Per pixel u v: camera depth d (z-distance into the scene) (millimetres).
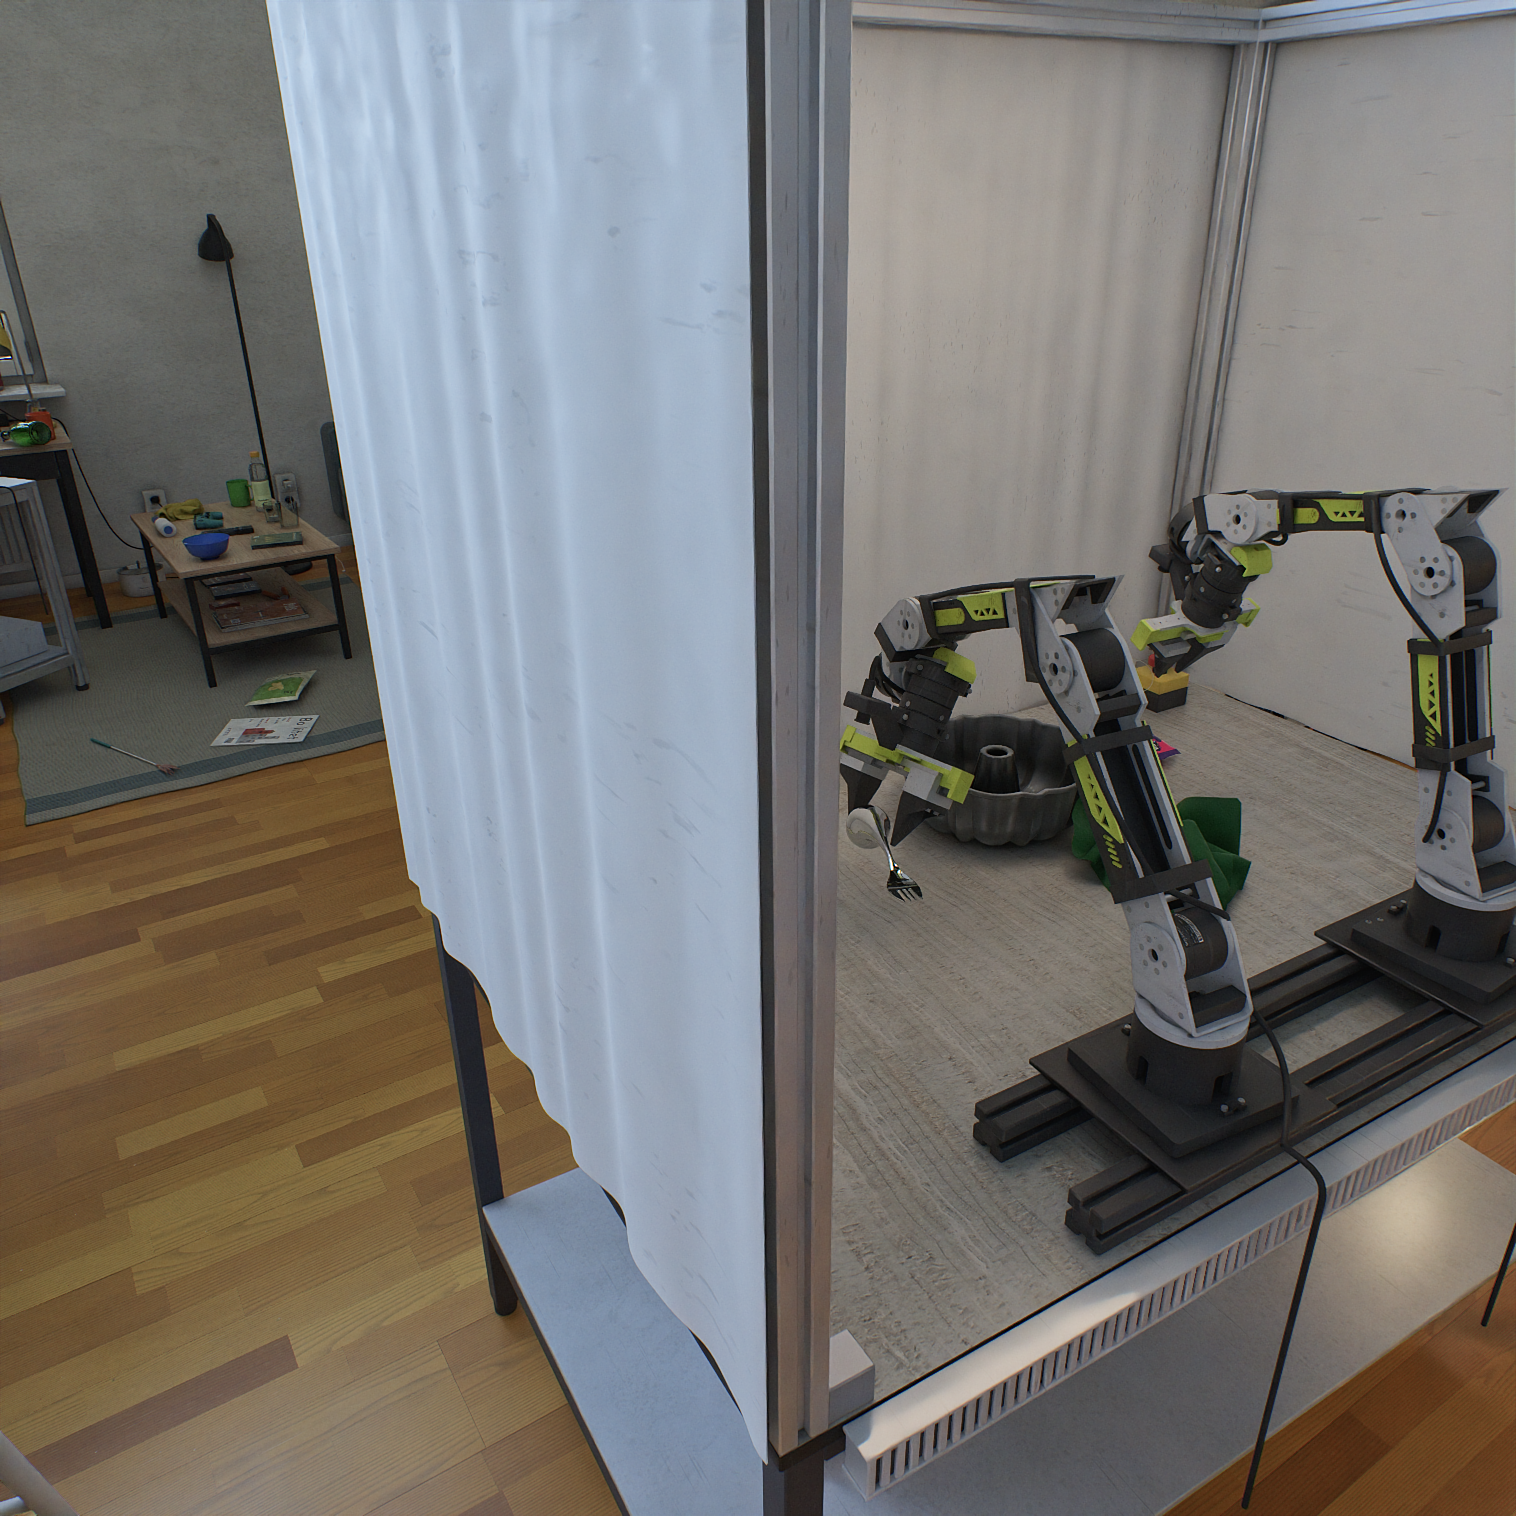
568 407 674
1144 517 1936
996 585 1097
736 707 578
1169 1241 969
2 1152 2125
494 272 731
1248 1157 987
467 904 1257
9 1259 1910
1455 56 1471
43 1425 1649
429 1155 2103
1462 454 1577
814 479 538
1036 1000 1253
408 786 1362
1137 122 1648
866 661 1744
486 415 820
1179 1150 982
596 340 622
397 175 862
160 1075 2306
